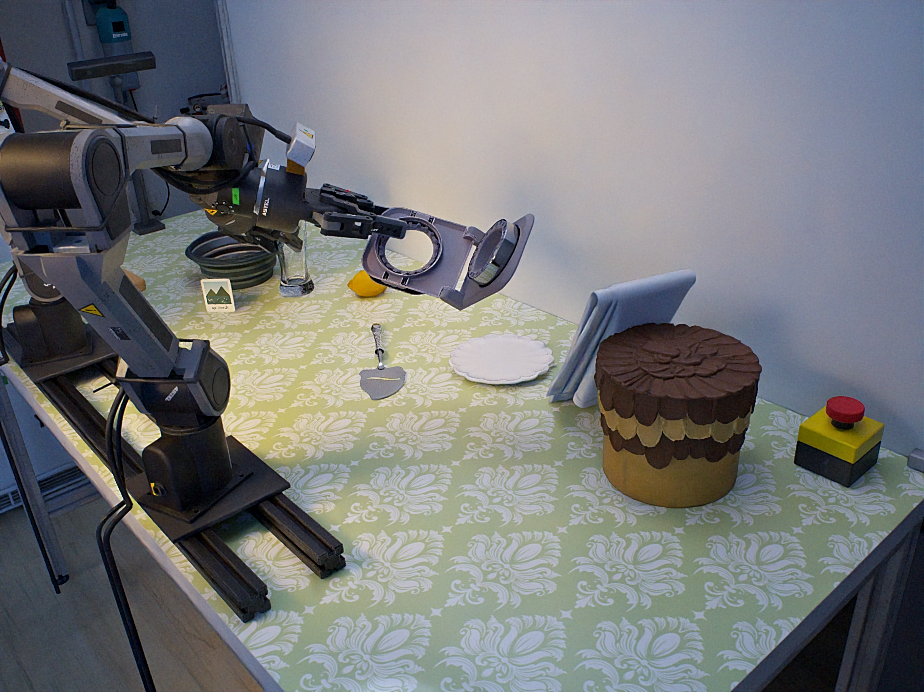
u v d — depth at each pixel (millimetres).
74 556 2064
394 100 1485
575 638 755
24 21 2518
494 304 1406
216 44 2926
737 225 1042
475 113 1337
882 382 963
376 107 1532
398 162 1538
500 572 837
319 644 763
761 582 805
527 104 1245
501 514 917
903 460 965
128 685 1698
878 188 892
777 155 969
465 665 734
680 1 996
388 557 864
